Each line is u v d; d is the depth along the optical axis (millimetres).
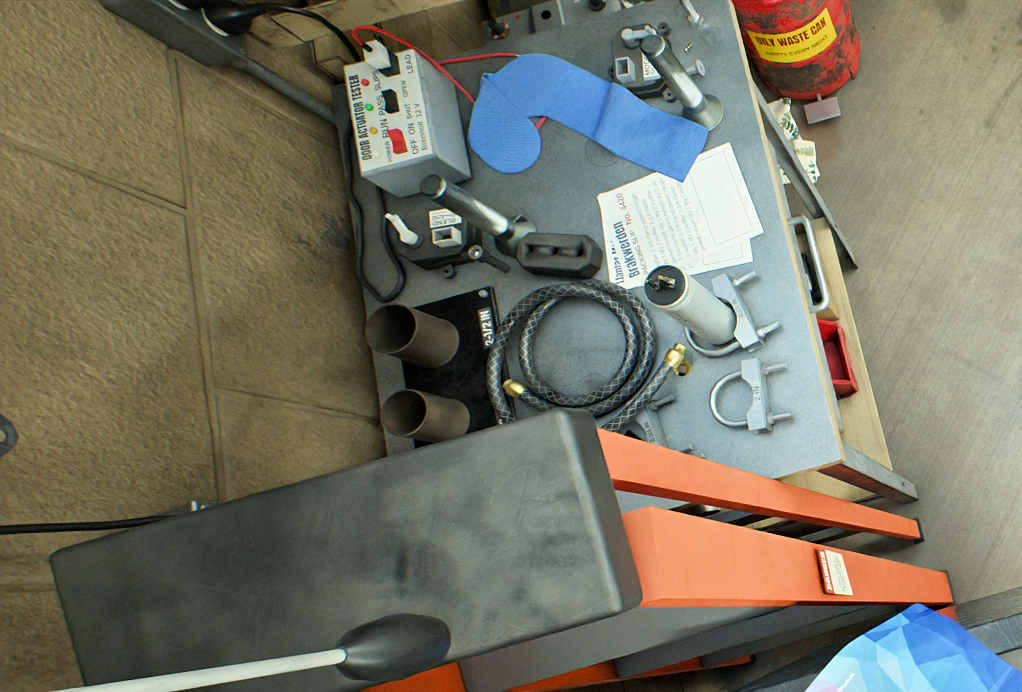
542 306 892
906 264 1811
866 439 1500
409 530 475
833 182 1852
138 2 744
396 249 925
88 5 724
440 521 476
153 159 747
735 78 950
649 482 591
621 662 1070
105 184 697
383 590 475
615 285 893
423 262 898
